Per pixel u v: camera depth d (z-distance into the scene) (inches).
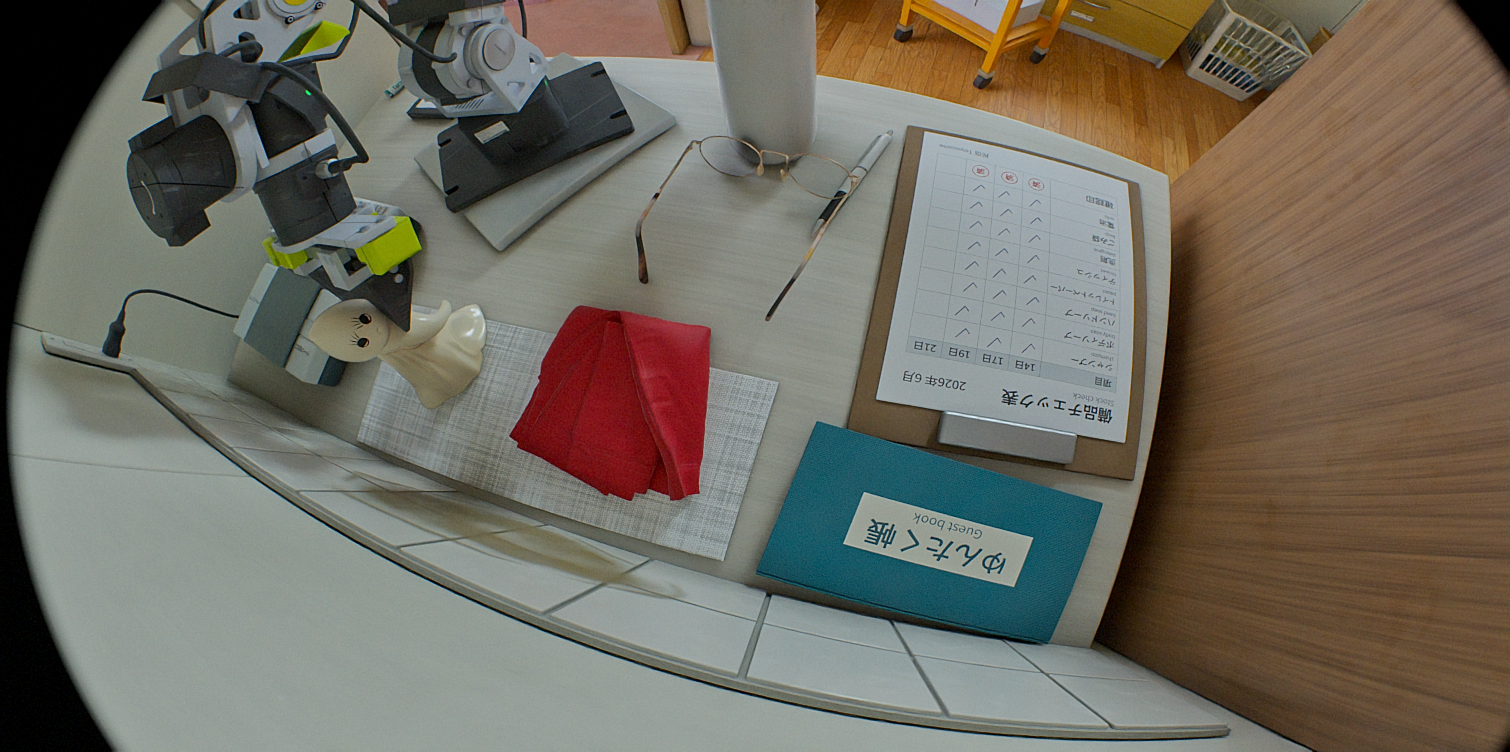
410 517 9.43
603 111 15.19
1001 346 14.56
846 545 13.22
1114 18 50.75
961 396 14.32
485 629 6.48
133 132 5.74
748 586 13.42
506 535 11.07
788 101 12.61
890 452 13.62
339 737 2.71
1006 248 15.09
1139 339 14.70
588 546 12.76
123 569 2.35
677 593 10.90
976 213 15.28
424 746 3.27
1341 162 8.33
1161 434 16.26
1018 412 14.25
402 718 3.52
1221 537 11.54
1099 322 14.72
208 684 2.12
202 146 4.11
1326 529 7.93
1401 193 6.33
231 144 4.71
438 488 13.14
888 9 57.99
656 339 13.69
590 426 13.66
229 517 5.38
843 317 14.89
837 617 12.26
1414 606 4.80
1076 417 14.23
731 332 14.81
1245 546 10.46
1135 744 6.71
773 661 8.13
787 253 15.22
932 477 13.51
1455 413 5.01
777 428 14.37
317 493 8.04
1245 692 8.13
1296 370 10.23
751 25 9.67
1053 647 12.80
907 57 55.98
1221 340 13.92
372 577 6.41
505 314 14.92
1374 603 5.82
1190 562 12.45
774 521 13.96
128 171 3.11
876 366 14.50
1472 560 3.83
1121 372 14.46
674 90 16.41
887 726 6.90
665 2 45.44
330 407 14.40
